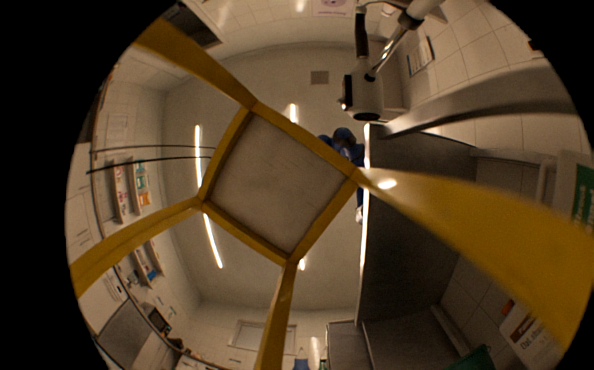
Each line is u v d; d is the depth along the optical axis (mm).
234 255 2372
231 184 435
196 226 2148
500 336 285
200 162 1828
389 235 558
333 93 1714
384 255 584
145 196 1319
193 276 2480
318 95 1711
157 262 1501
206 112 1579
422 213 113
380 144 453
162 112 1343
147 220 199
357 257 2535
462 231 73
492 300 391
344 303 2876
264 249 474
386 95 986
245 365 1568
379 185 218
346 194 438
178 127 1555
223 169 416
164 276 1592
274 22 792
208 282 2542
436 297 719
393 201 172
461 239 72
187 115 1521
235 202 454
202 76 128
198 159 1794
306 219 491
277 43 1220
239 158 412
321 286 2684
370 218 530
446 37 321
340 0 532
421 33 461
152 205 1574
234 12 428
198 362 984
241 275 2513
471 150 453
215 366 1023
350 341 648
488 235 56
